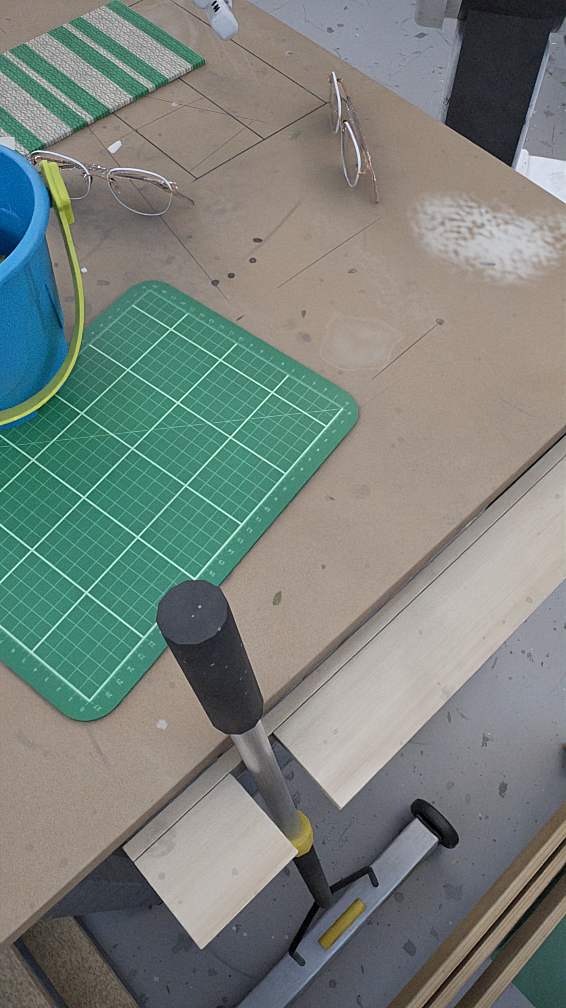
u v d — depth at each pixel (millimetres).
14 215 507
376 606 507
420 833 1132
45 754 443
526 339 592
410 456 541
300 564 501
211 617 297
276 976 1045
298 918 1141
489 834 1199
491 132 936
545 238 644
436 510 521
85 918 1137
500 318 602
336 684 495
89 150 689
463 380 573
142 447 538
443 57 2149
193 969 1108
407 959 1117
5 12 792
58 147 690
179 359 575
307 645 476
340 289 613
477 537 545
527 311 605
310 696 491
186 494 521
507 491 563
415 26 2219
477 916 991
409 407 560
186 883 439
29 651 468
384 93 733
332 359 580
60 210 458
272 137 700
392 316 601
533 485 566
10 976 703
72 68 739
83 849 419
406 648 506
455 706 1293
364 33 2198
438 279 620
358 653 504
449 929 1136
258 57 758
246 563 501
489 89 898
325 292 612
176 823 454
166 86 734
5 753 443
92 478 526
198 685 328
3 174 483
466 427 553
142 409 553
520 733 1273
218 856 446
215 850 447
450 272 624
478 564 535
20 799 431
